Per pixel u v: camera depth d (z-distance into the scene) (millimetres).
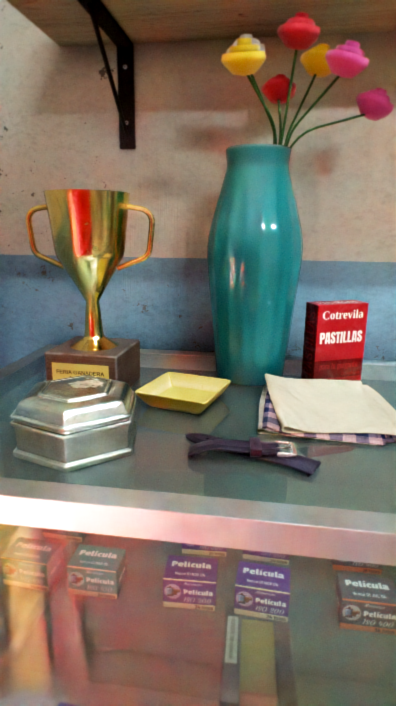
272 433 465
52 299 791
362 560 322
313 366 609
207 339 767
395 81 638
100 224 512
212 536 336
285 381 570
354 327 613
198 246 733
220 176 703
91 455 402
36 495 355
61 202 502
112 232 523
